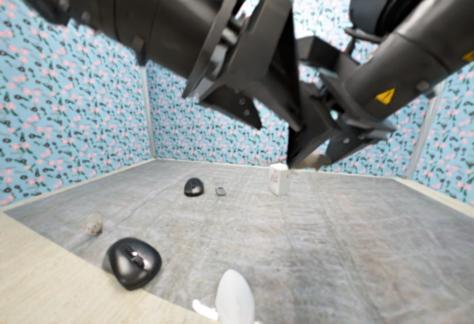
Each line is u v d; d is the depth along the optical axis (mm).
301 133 178
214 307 160
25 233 247
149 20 74
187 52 90
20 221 278
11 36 311
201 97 131
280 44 105
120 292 168
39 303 145
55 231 260
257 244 260
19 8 315
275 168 434
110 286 174
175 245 252
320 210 361
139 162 793
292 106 120
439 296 154
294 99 127
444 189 421
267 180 561
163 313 151
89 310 145
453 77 405
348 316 146
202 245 256
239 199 422
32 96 366
